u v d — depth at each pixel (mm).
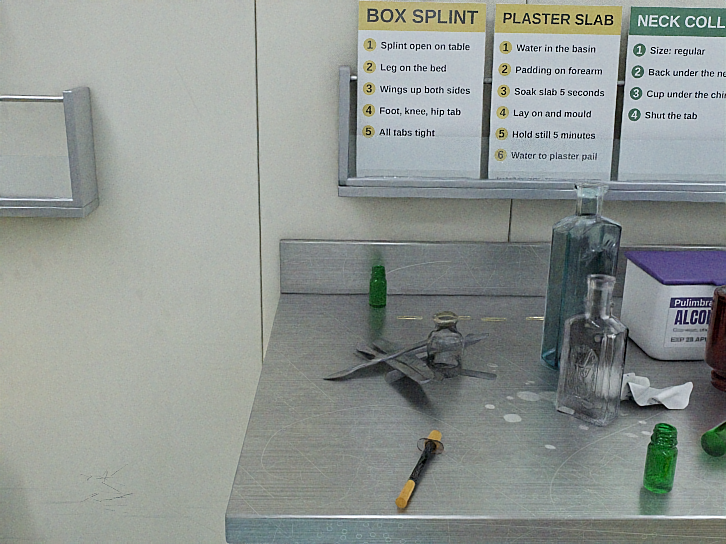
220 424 1099
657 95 943
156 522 1143
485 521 571
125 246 1020
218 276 1035
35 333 1053
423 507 579
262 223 1015
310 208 1010
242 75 960
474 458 645
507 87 937
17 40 942
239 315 1051
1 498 1126
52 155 983
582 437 682
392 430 687
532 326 931
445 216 1017
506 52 930
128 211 1006
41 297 1038
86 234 1014
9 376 1070
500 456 649
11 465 1111
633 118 947
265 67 957
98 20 937
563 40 929
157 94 964
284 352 844
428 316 956
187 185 998
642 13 925
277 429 685
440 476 619
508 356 845
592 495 598
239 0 934
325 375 791
